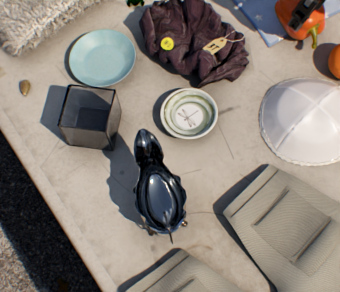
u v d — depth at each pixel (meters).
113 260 0.935
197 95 1.027
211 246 0.934
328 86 0.992
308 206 0.923
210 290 0.885
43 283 1.675
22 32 1.053
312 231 0.901
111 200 0.976
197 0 1.035
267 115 1.004
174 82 1.058
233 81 1.051
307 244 0.893
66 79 1.075
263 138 1.003
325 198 0.929
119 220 0.961
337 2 1.103
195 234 0.944
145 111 1.039
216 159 0.993
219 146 1.003
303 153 0.970
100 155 1.010
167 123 1.009
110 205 0.973
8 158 1.839
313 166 0.977
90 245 0.947
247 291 0.902
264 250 0.908
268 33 1.085
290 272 0.883
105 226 0.959
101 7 1.135
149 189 0.951
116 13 1.127
